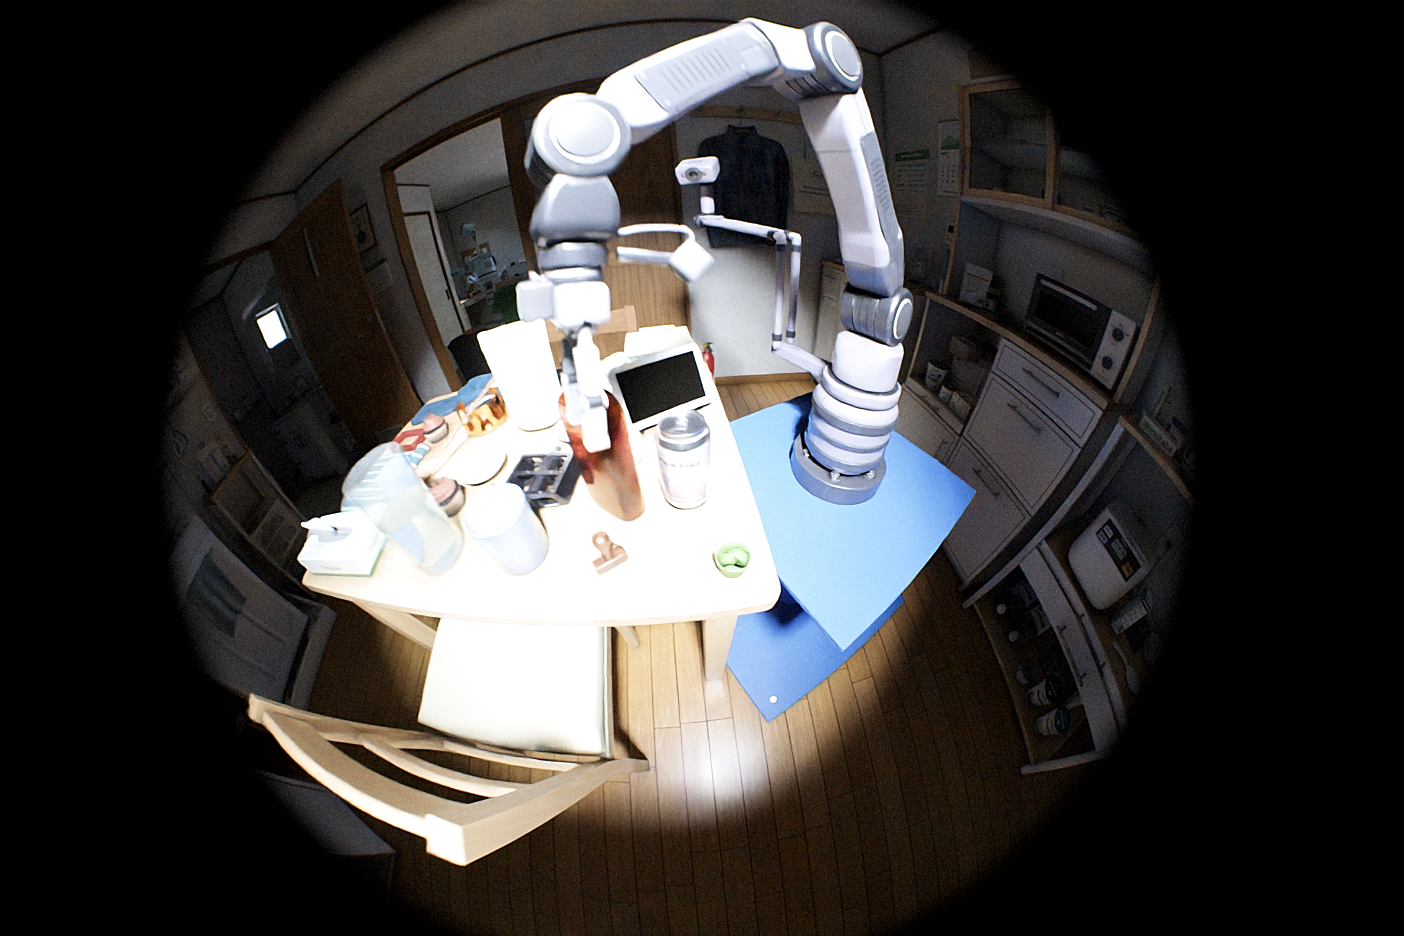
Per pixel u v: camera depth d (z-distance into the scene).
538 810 0.164
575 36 0.516
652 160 1.135
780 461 0.651
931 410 0.975
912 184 0.941
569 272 0.160
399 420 1.669
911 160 0.850
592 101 0.092
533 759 0.379
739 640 0.880
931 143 0.667
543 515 0.422
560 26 0.423
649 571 0.348
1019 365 0.530
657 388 0.527
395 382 1.484
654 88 0.099
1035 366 0.473
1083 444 0.349
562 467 0.452
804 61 0.101
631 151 1.092
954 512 0.491
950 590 0.867
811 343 1.913
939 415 0.943
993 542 0.690
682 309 1.749
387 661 0.779
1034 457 0.523
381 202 0.910
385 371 1.421
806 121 0.180
